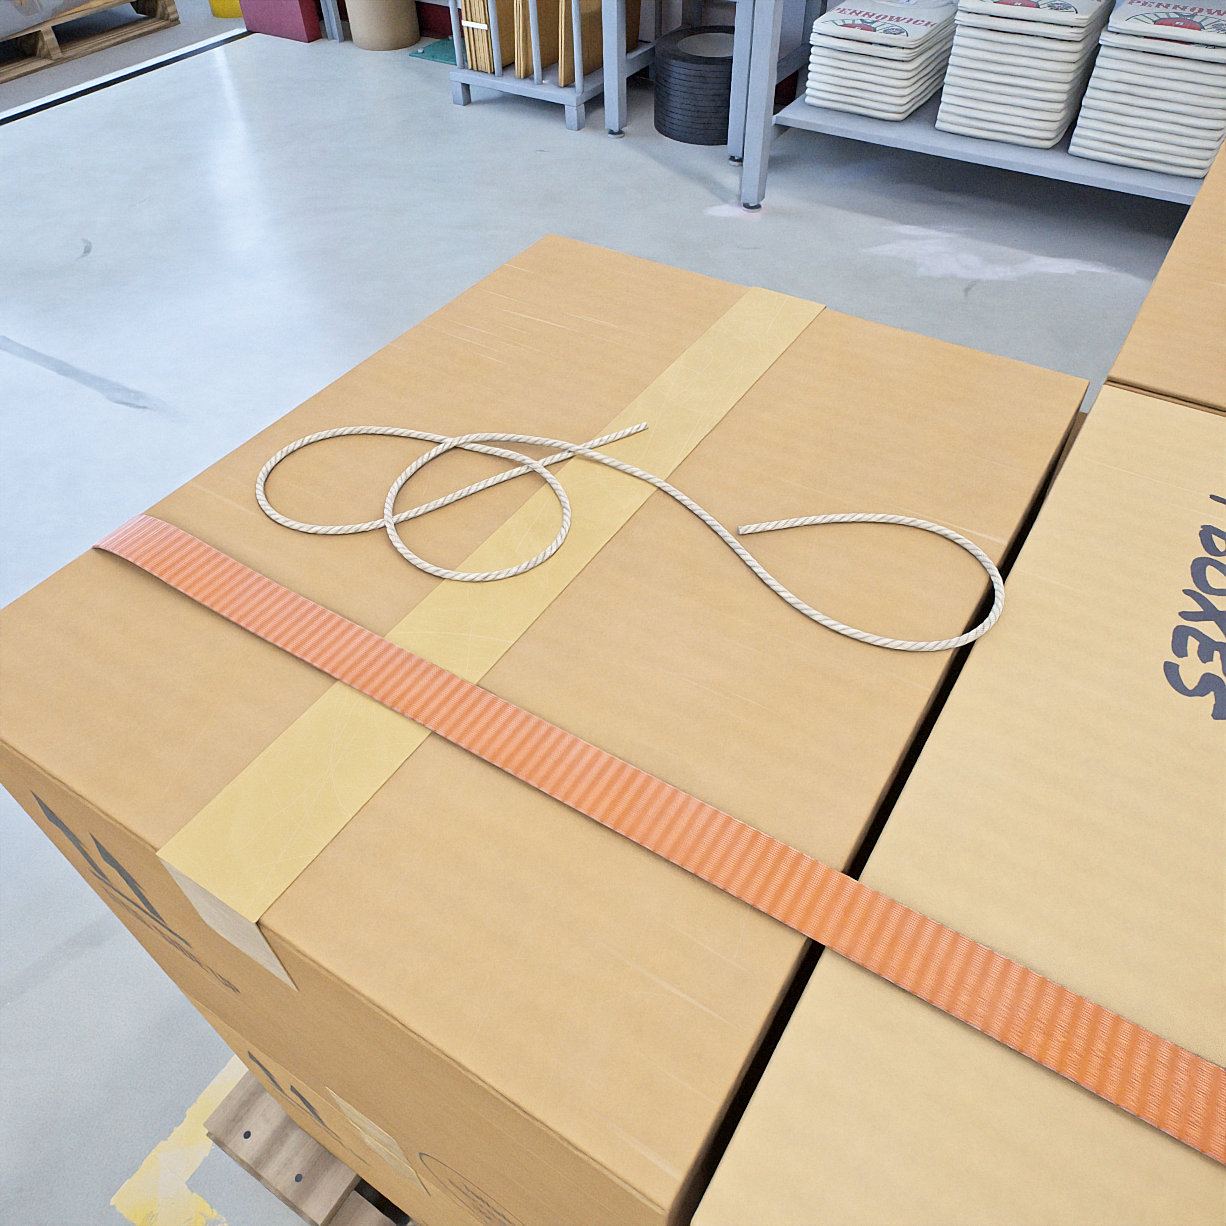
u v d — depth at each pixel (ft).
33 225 7.737
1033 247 7.127
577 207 7.770
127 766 1.163
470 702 1.204
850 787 1.121
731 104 7.961
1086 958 0.975
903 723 1.183
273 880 1.052
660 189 7.975
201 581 1.358
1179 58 5.993
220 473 1.557
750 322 1.846
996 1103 0.883
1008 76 6.561
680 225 7.507
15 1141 3.080
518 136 8.837
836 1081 0.899
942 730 1.174
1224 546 1.389
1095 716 1.184
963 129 6.903
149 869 1.192
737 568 1.379
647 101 9.387
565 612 1.326
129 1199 2.959
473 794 1.125
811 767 1.141
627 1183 0.849
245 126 9.144
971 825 1.083
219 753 1.173
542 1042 0.929
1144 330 1.798
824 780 1.128
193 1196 2.960
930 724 1.468
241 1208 2.936
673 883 1.041
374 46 10.602
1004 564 1.545
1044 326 6.359
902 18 7.035
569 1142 0.874
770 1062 0.913
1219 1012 0.936
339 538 1.442
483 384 1.720
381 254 7.272
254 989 1.369
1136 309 6.482
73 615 1.341
